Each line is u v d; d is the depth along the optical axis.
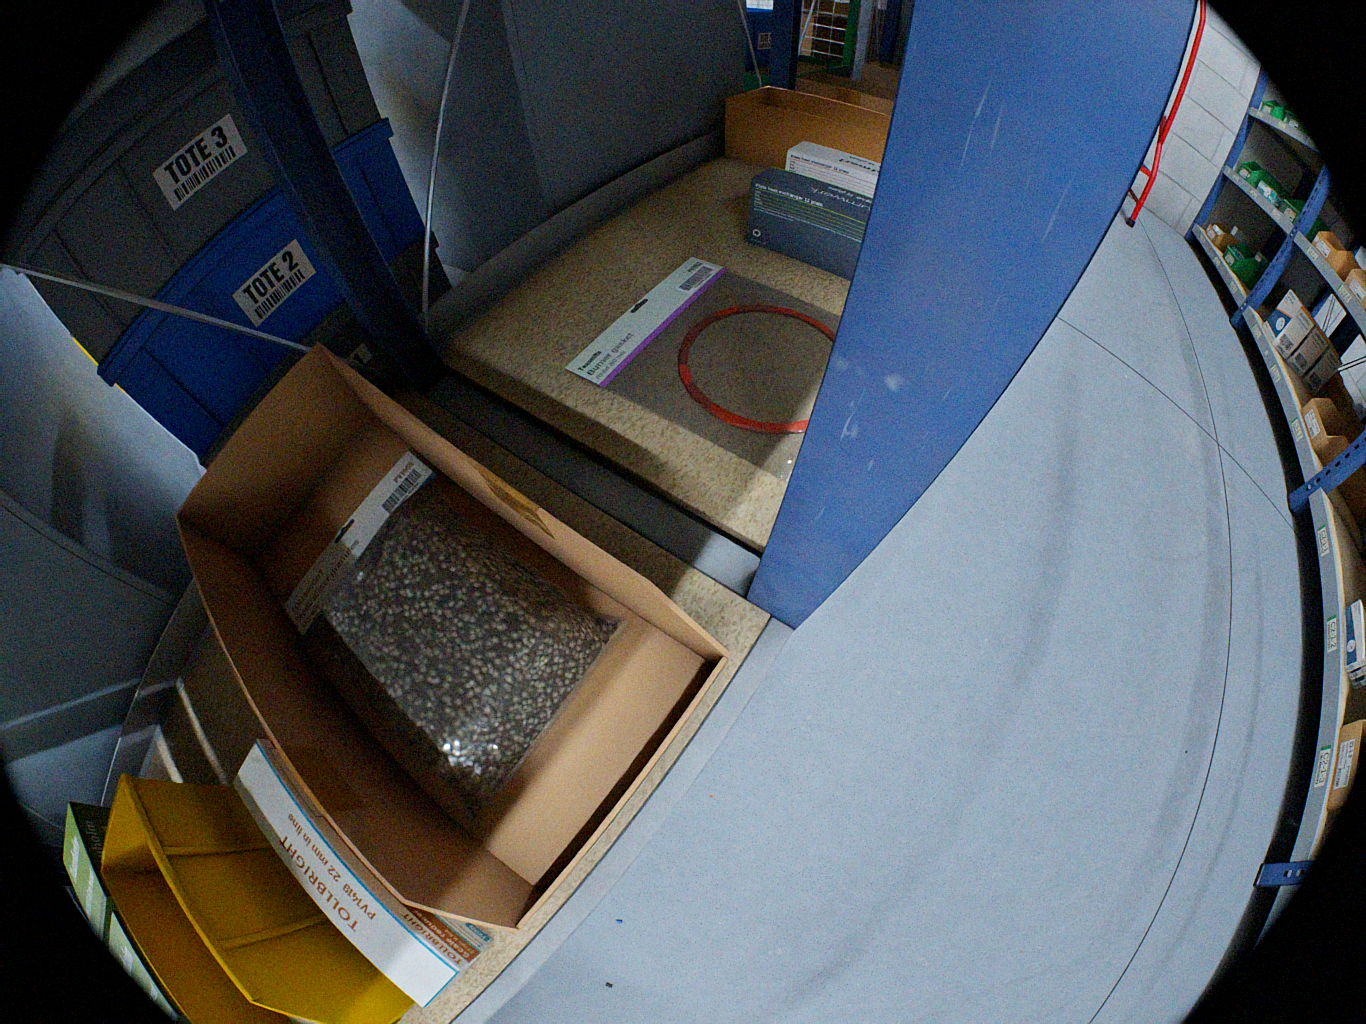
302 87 0.148
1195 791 0.256
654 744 0.262
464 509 0.341
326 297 0.393
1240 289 0.654
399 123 0.440
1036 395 0.538
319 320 0.401
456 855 0.197
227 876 0.137
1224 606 0.362
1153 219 1.048
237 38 0.087
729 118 0.573
